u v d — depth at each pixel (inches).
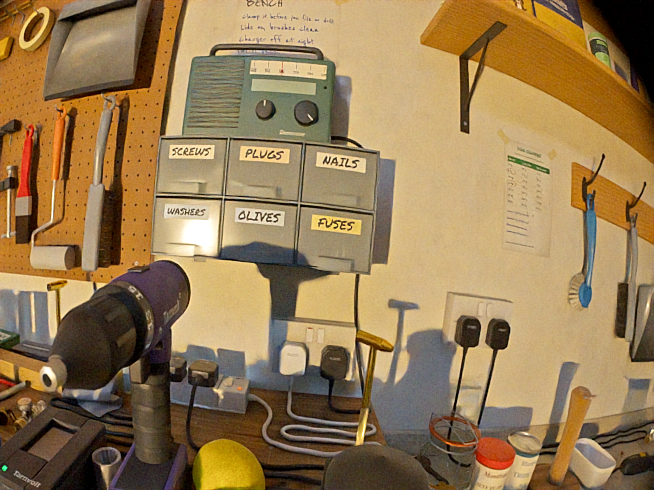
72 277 25.74
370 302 26.89
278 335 25.74
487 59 22.08
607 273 26.11
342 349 25.14
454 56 23.36
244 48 21.02
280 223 20.00
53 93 20.93
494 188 25.25
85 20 20.73
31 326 27.53
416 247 26.15
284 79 20.03
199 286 26.78
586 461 21.09
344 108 24.45
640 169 23.87
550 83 21.25
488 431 28.14
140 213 24.89
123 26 20.82
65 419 14.40
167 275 12.49
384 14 22.90
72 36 20.77
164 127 24.70
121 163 24.23
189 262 26.48
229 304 27.01
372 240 20.21
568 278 26.28
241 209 19.88
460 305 25.25
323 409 24.85
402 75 23.85
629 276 26.06
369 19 23.04
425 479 9.79
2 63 21.93
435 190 25.39
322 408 24.99
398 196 25.53
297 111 19.86
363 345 27.44
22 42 20.51
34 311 27.27
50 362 6.03
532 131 24.20
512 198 25.17
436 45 22.65
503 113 24.06
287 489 16.07
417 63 23.62
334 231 20.04
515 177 24.87
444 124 24.45
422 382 27.92
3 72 22.15
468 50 21.58
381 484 9.31
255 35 23.34
